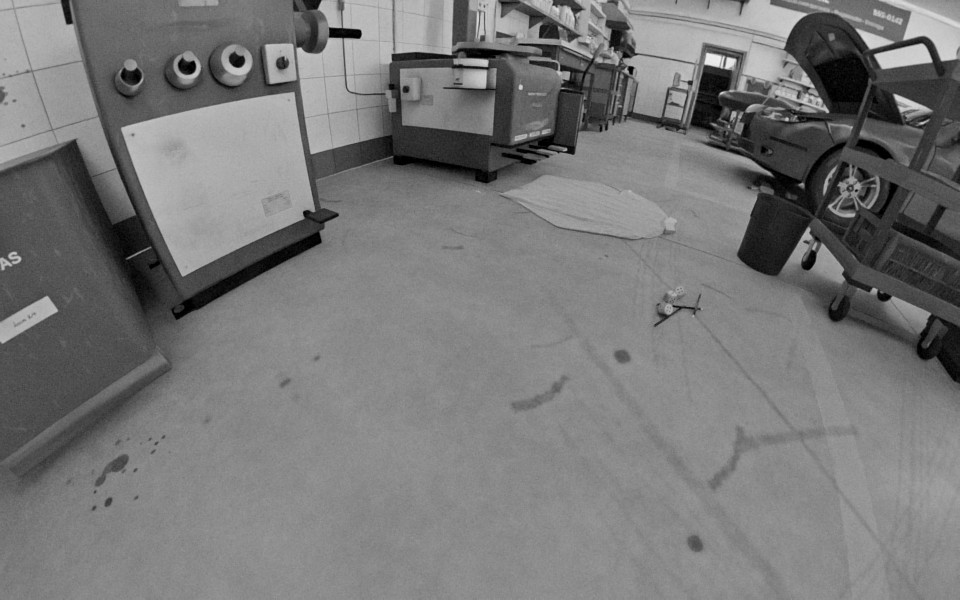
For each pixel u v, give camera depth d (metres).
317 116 1.444
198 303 0.682
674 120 5.875
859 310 0.884
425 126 1.622
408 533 0.370
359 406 0.535
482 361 0.651
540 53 1.447
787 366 0.655
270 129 0.700
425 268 0.923
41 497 0.231
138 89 0.381
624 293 0.882
